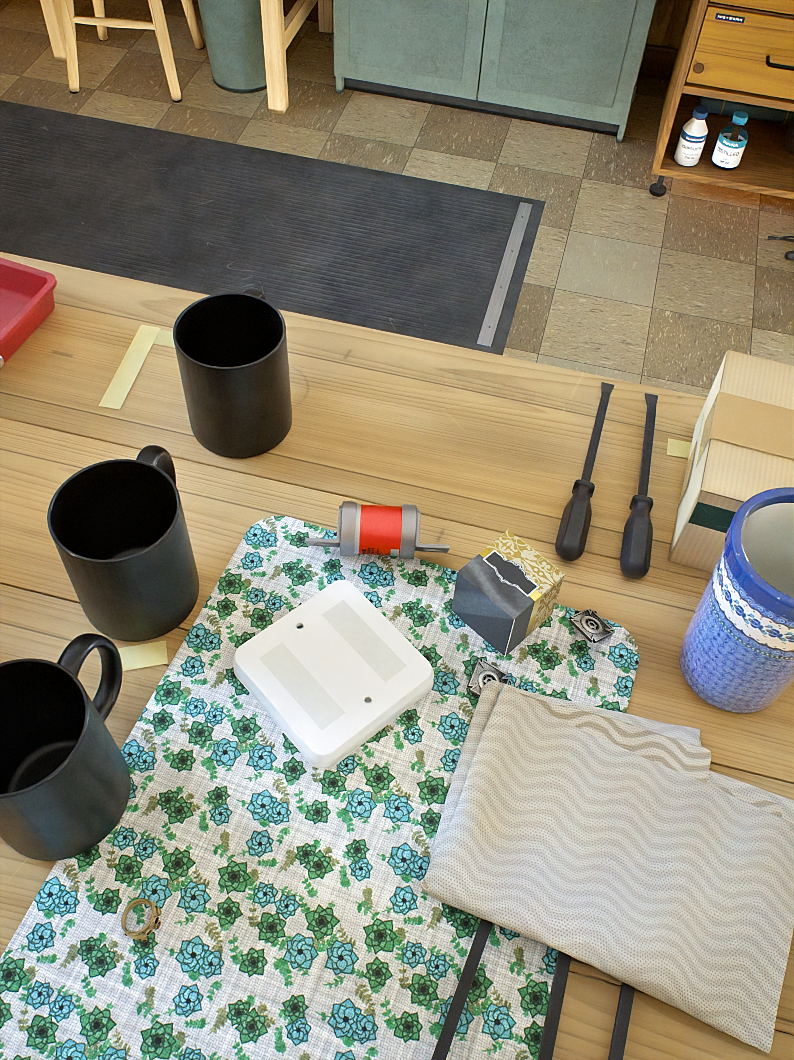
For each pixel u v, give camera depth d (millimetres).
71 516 635
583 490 734
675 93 2263
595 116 2572
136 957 542
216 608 678
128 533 687
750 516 571
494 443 780
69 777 511
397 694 622
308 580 694
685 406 812
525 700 626
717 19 2114
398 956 547
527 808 591
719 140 2379
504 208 2439
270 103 2643
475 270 2293
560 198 2479
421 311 2202
